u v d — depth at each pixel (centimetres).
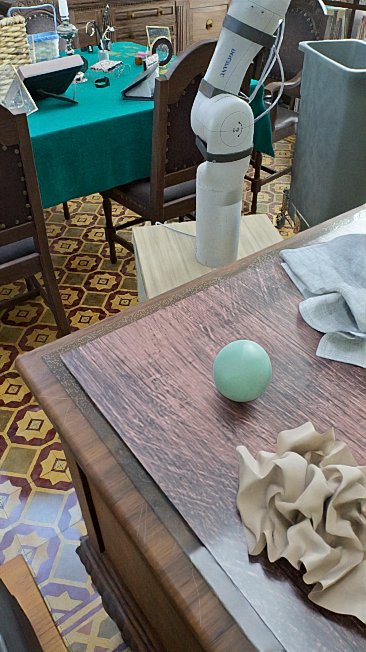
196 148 176.4
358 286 63.8
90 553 83.9
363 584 36.1
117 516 41.5
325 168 194.8
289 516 38.2
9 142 129.8
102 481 43.7
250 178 263.2
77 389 52.1
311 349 55.4
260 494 40.7
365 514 36.9
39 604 57.5
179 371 53.0
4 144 129.4
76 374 52.8
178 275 100.0
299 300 62.4
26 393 171.9
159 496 42.5
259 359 46.4
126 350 55.6
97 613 117.9
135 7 347.2
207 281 66.9
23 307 209.3
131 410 49.0
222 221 94.8
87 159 171.2
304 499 36.9
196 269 101.6
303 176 218.0
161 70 213.3
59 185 169.6
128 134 176.0
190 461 44.4
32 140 155.9
